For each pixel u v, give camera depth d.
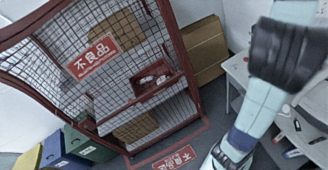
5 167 1.749
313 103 0.483
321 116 0.477
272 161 1.032
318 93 0.505
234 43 1.690
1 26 0.726
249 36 1.337
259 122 0.242
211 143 1.393
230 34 1.656
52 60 1.005
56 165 1.266
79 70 0.697
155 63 1.382
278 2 0.197
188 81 1.103
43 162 1.183
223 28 1.648
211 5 1.375
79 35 1.054
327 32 0.119
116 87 1.445
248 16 1.160
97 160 1.520
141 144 1.525
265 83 0.191
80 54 0.647
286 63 0.140
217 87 1.750
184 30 1.431
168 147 1.515
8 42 0.436
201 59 1.616
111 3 1.008
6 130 1.210
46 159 1.195
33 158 1.271
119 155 1.625
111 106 1.317
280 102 0.186
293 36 0.132
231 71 0.924
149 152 1.546
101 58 0.716
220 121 1.496
